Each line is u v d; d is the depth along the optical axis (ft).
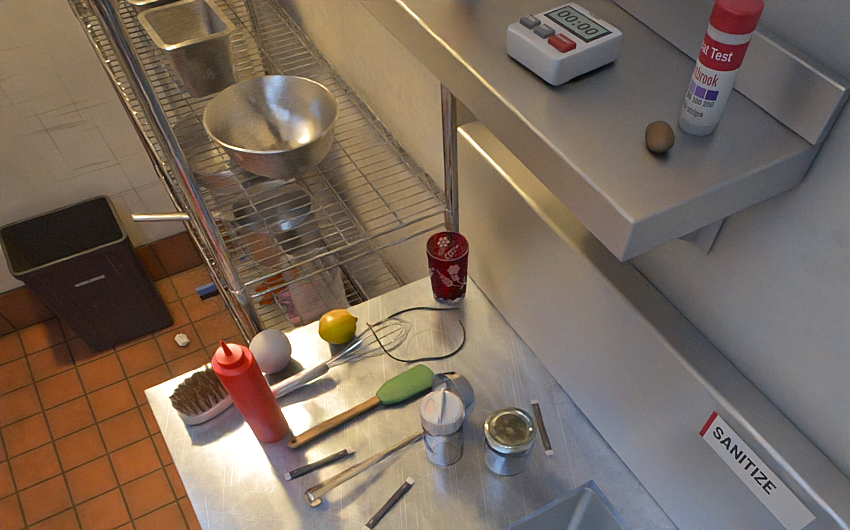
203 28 3.768
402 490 2.643
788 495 1.884
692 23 1.533
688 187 1.328
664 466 2.457
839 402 1.740
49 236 6.192
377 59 3.394
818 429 1.856
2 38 4.941
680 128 1.434
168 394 2.889
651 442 2.458
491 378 2.979
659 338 2.093
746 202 1.448
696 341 2.075
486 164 2.572
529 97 1.482
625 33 1.640
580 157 1.371
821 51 1.341
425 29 1.641
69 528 5.752
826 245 1.547
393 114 3.558
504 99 1.478
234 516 2.588
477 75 1.529
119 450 6.179
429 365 3.010
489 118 1.568
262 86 3.384
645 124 1.438
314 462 2.703
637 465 2.651
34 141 5.605
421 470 2.718
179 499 5.926
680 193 1.317
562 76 1.485
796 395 1.869
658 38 1.632
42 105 5.425
